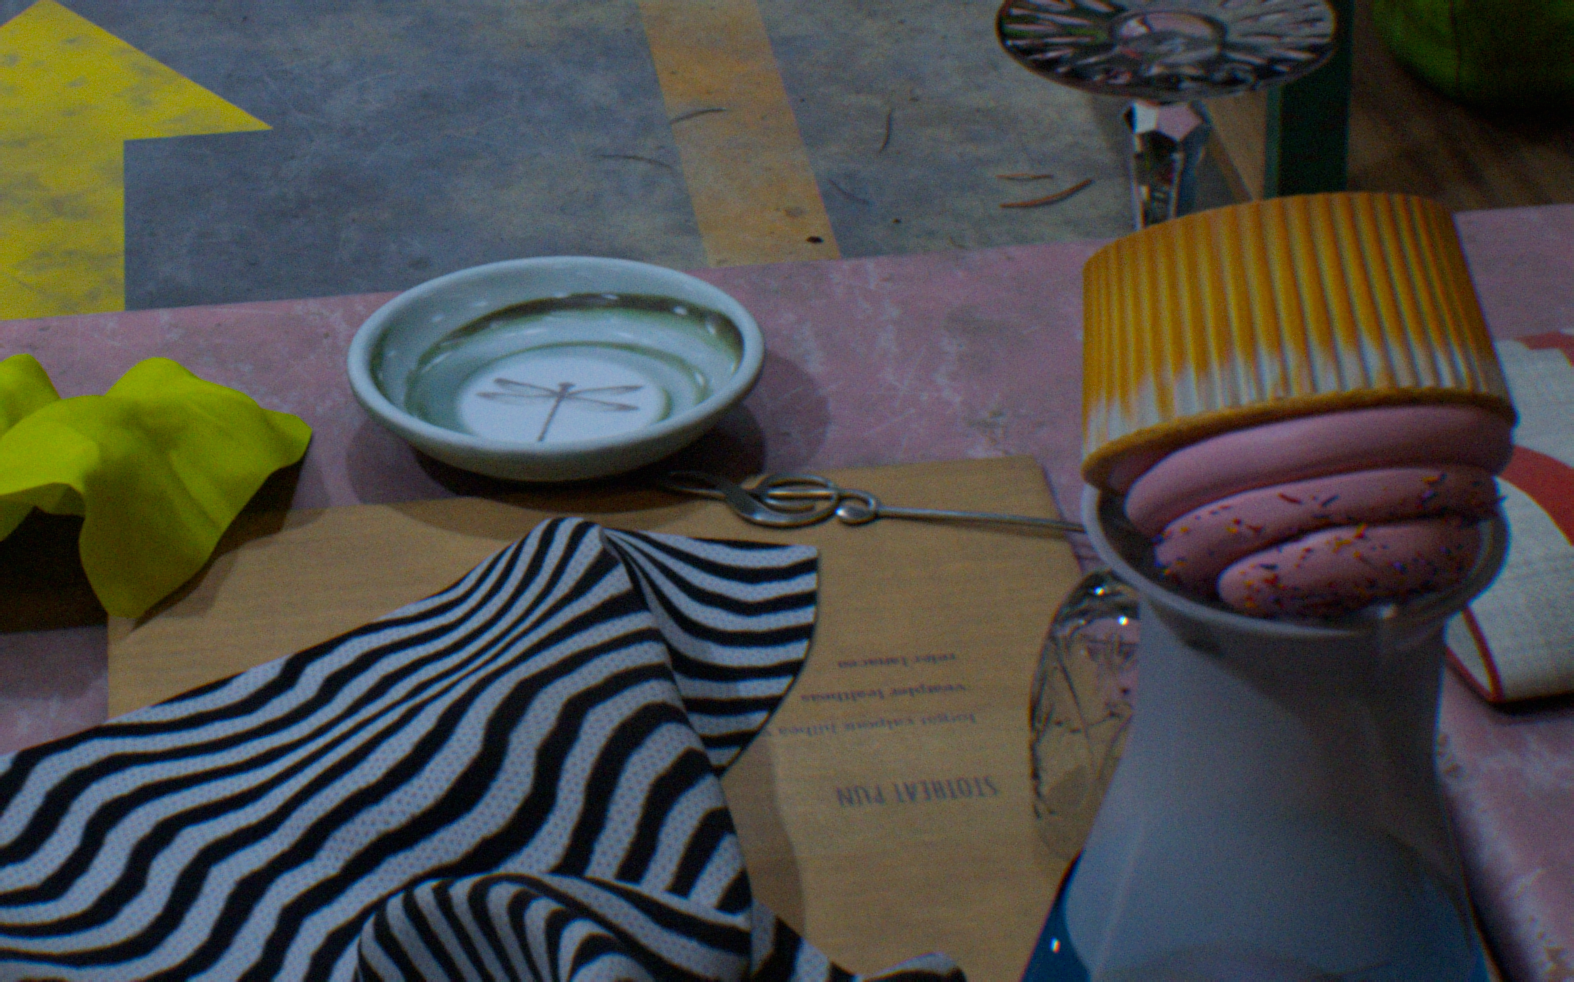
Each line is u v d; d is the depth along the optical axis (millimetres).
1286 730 651
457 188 2851
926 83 2951
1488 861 878
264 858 888
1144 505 642
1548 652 916
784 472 1013
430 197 2842
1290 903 663
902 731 918
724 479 1011
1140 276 643
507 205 2824
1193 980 670
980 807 891
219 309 1117
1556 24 2417
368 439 1052
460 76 3007
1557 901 858
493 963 783
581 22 3076
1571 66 2442
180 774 916
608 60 3016
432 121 2945
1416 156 2439
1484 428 632
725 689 934
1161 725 667
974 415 1044
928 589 968
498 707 885
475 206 2826
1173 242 640
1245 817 660
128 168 2909
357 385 1027
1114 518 670
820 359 1073
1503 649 916
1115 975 679
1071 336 1076
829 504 999
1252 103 2514
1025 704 924
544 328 1072
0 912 872
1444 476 628
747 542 987
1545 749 904
